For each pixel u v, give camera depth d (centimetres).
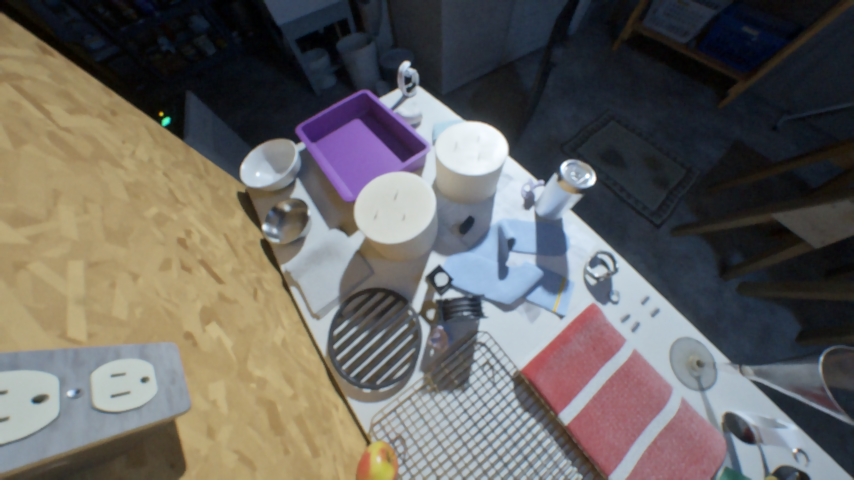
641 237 119.0
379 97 166.5
